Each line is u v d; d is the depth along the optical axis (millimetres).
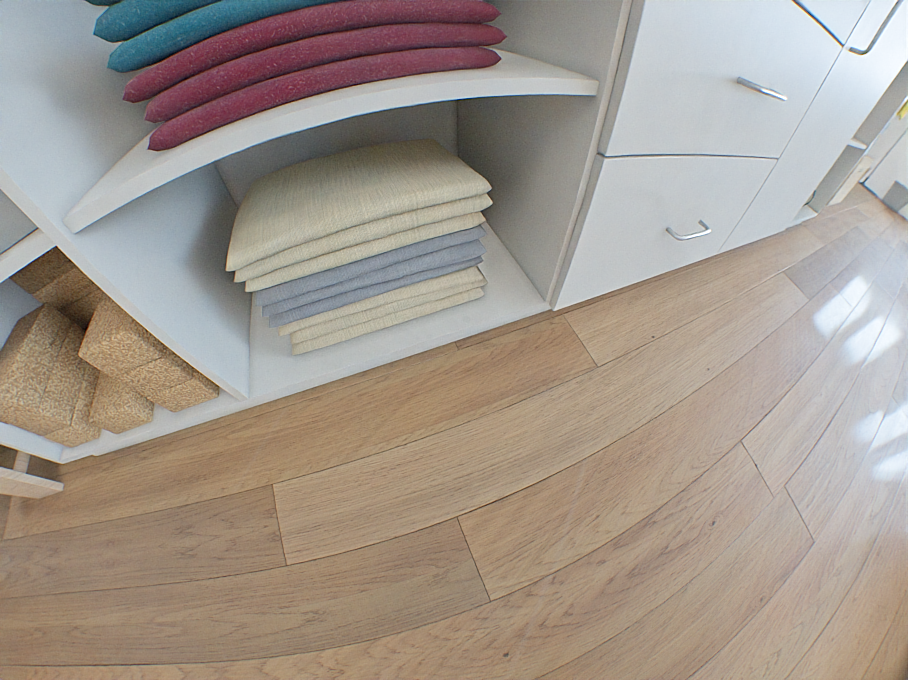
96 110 187
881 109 485
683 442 501
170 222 343
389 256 429
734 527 393
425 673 310
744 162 406
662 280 747
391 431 542
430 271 485
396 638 342
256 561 397
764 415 511
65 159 155
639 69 231
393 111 595
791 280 764
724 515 410
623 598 359
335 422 551
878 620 209
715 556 371
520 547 423
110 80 201
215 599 347
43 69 113
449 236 447
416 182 374
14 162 104
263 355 523
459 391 585
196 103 184
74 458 382
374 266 428
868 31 190
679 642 299
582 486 474
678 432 513
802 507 382
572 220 421
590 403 561
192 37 143
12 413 251
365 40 205
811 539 341
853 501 357
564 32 266
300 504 461
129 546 370
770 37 205
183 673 258
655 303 700
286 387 489
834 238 967
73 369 381
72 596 281
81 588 295
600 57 243
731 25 192
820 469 416
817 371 557
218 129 208
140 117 268
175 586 346
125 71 134
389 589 387
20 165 110
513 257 648
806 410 501
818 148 445
